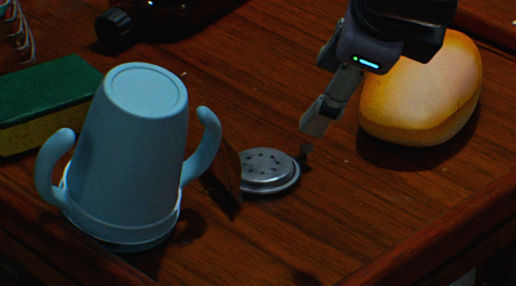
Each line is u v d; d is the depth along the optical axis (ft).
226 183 3.229
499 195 3.147
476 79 3.523
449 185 3.334
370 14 2.507
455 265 3.089
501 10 4.127
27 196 3.042
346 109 3.606
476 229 3.114
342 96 2.730
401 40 2.594
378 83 3.428
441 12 2.430
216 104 3.596
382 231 3.164
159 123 2.853
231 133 3.482
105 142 2.871
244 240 3.109
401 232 3.165
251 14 4.029
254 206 3.222
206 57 3.803
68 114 3.381
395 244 2.966
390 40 2.575
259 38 3.908
